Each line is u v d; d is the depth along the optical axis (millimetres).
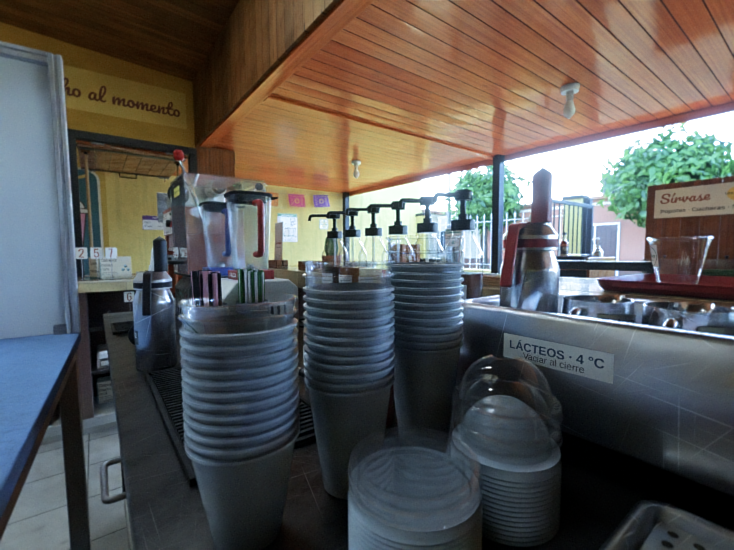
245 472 284
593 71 1861
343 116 2440
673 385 317
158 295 773
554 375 400
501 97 2171
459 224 648
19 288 1030
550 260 493
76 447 1082
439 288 409
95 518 1566
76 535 1094
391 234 799
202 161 3105
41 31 2469
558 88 2055
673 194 2507
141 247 4115
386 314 365
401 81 1958
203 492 295
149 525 339
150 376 734
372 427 363
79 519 1096
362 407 352
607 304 442
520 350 431
